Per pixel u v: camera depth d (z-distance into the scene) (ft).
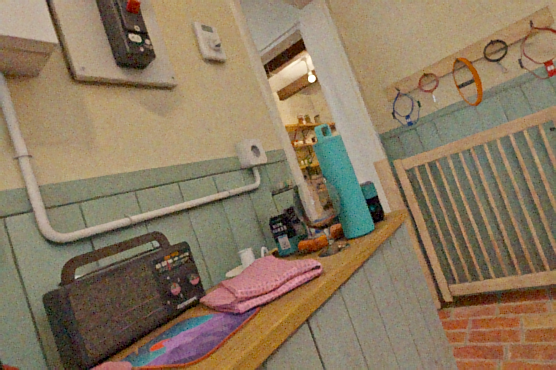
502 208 5.724
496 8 5.365
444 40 5.873
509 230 5.711
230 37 3.773
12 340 1.556
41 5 1.800
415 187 6.537
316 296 1.498
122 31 2.292
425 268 6.130
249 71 3.855
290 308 1.373
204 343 1.291
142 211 2.274
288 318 1.315
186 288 1.993
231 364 1.054
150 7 2.828
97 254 1.749
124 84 2.509
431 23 5.948
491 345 4.616
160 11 3.051
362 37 6.710
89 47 2.268
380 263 2.221
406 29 6.207
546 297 5.260
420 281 2.691
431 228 6.476
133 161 2.366
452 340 5.064
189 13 3.364
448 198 6.214
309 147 16.161
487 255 5.971
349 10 6.775
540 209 5.053
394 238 2.545
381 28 6.463
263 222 3.185
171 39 3.049
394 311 2.160
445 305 6.224
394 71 6.453
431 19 5.937
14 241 1.679
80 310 1.507
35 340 1.620
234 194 2.937
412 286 2.528
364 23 6.646
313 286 1.564
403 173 6.115
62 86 2.142
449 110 5.975
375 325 1.916
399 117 6.534
